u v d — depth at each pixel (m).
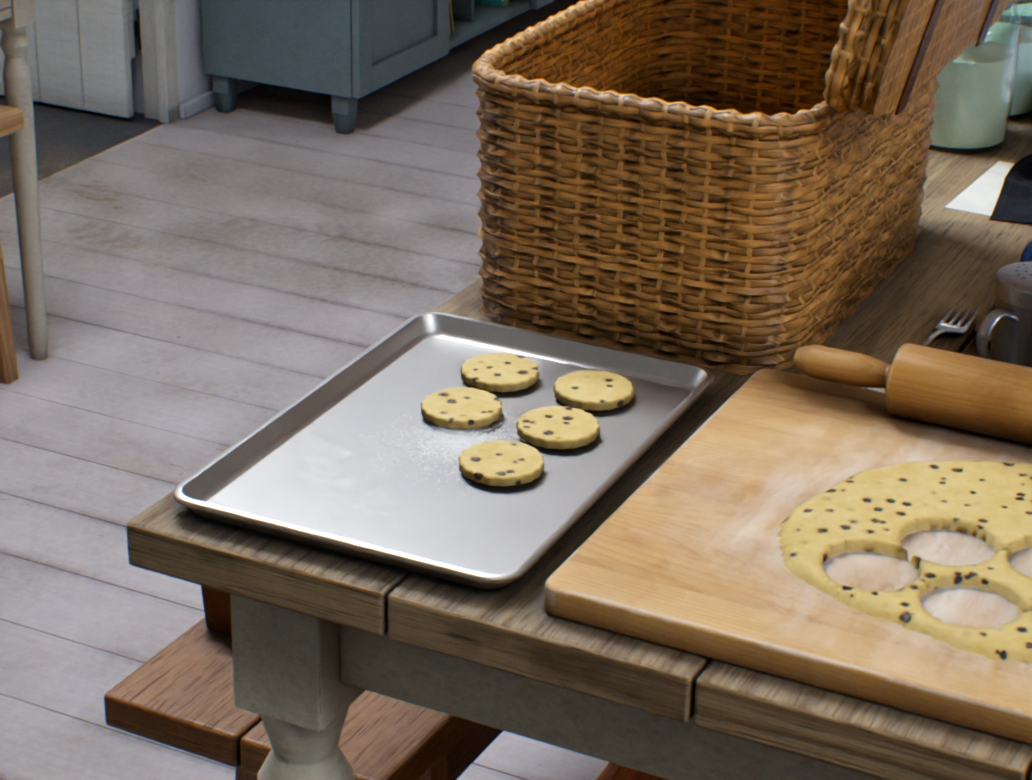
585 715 1.511
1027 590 1.396
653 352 1.800
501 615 1.415
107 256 4.030
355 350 3.656
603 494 1.573
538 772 2.547
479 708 1.553
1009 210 2.137
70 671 2.729
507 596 1.437
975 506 1.501
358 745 1.802
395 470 1.599
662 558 1.443
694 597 1.397
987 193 2.185
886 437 1.617
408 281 3.943
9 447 3.300
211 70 4.792
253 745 1.804
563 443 1.626
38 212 3.493
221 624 1.955
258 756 1.805
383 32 4.696
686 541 1.465
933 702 1.306
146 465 3.253
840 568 1.435
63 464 3.251
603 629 1.400
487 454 1.602
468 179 4.460
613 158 1.742
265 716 1.623
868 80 1.622
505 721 1.547
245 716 1.839
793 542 1.453
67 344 3.658
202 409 3.434
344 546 1.465
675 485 1.540
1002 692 1.301
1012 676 1.317
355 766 1.775
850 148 1.777
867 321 1.877
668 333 1.789
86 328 3.721
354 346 3.671
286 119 4.805
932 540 1.472
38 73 4.831
